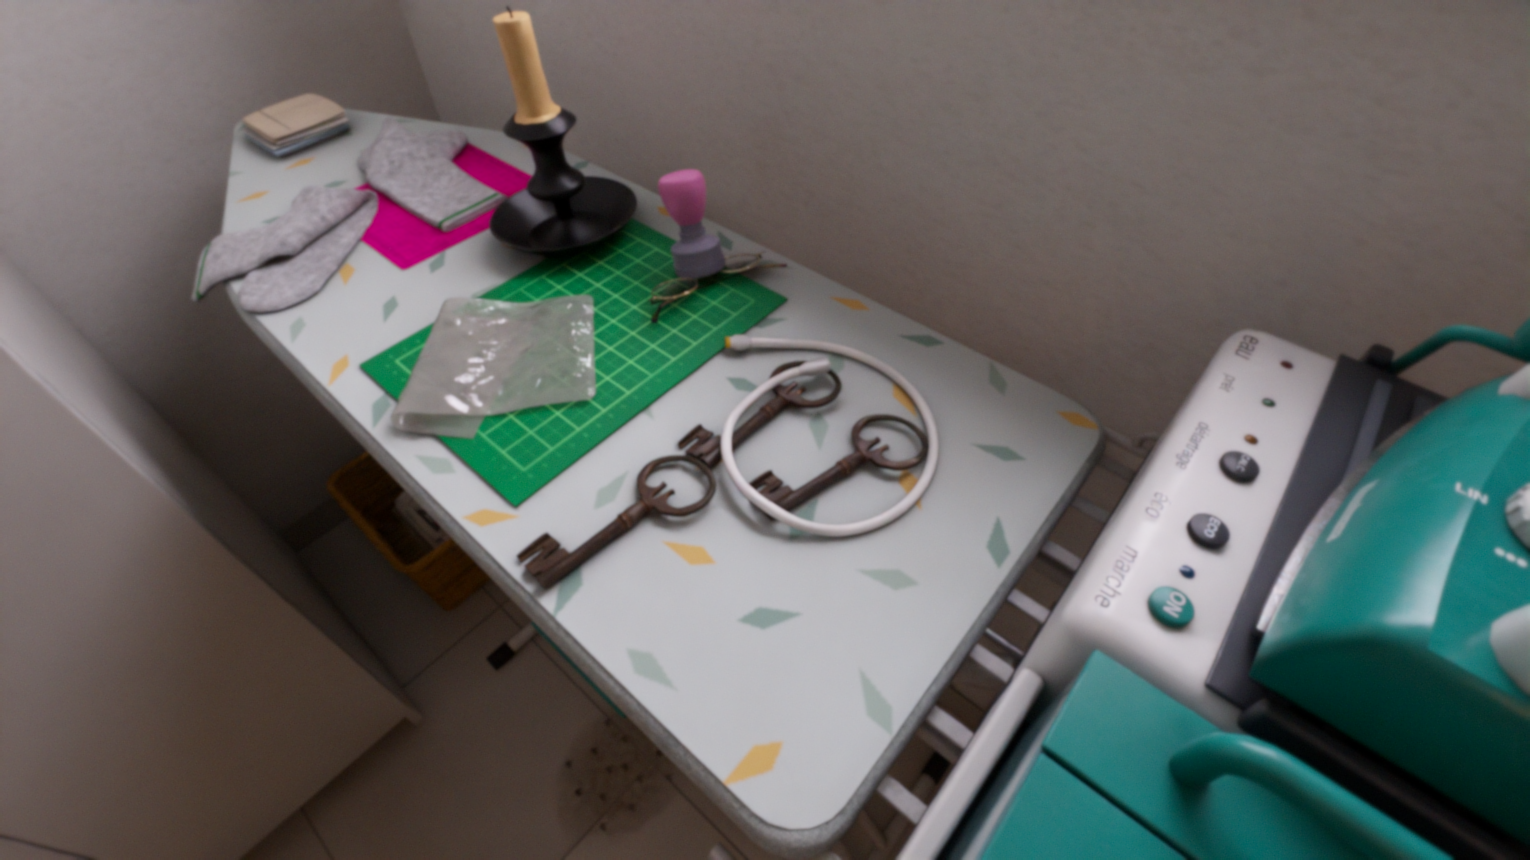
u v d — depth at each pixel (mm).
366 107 1125
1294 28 395
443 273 645
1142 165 496
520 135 584
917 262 690
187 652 766
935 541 445
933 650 396
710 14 681
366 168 774
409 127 855
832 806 341
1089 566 315
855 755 358
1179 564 298
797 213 764
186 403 1136
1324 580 245
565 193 629
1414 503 245
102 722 725
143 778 800
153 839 855
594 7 788
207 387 1150
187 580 724
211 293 1084
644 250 663
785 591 422
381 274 645
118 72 868
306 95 865
